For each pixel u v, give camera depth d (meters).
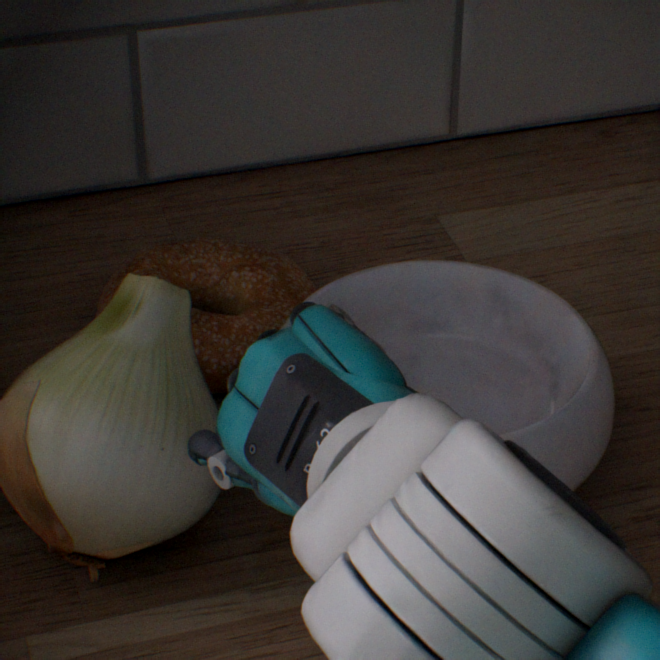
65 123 0.769
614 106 0.872
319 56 0.795
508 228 0.787
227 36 0.772
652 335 0.725
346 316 0.516
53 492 0.558
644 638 0.361
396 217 0.790
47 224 0.772
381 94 0.818
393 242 0.773
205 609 0.585
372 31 0.797
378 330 0.664
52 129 0.768
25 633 0.572
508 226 0.789
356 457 0.420
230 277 0.706
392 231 0.781
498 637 0.364
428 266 0.667
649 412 0.683
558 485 0.375
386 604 0.368
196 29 0.766
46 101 0.760
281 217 0.786
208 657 0.567
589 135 0.860
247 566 0.603
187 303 0.594
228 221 0.781
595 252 0.775
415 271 0.667
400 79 0.817
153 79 0.771
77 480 0.554
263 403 0.479
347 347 0.473
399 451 0.414
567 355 0.642
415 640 0.365
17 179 0.776
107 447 0.554
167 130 0.788
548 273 0.759
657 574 0.609
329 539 0.414
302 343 0.483
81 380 0.562
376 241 0.773
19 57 0.743
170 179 0.806
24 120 0.761
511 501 0.364
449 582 0.364
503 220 0.793
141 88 0.774
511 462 0.368
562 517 0.363
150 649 0.569
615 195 0.815
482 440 0.374
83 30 0.748
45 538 0.583
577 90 0.858
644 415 0.681
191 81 0.779
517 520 0.363
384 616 0.367
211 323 0.670
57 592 0.588
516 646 0.365
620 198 0.813
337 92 0.809
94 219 0.777
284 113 0.805
